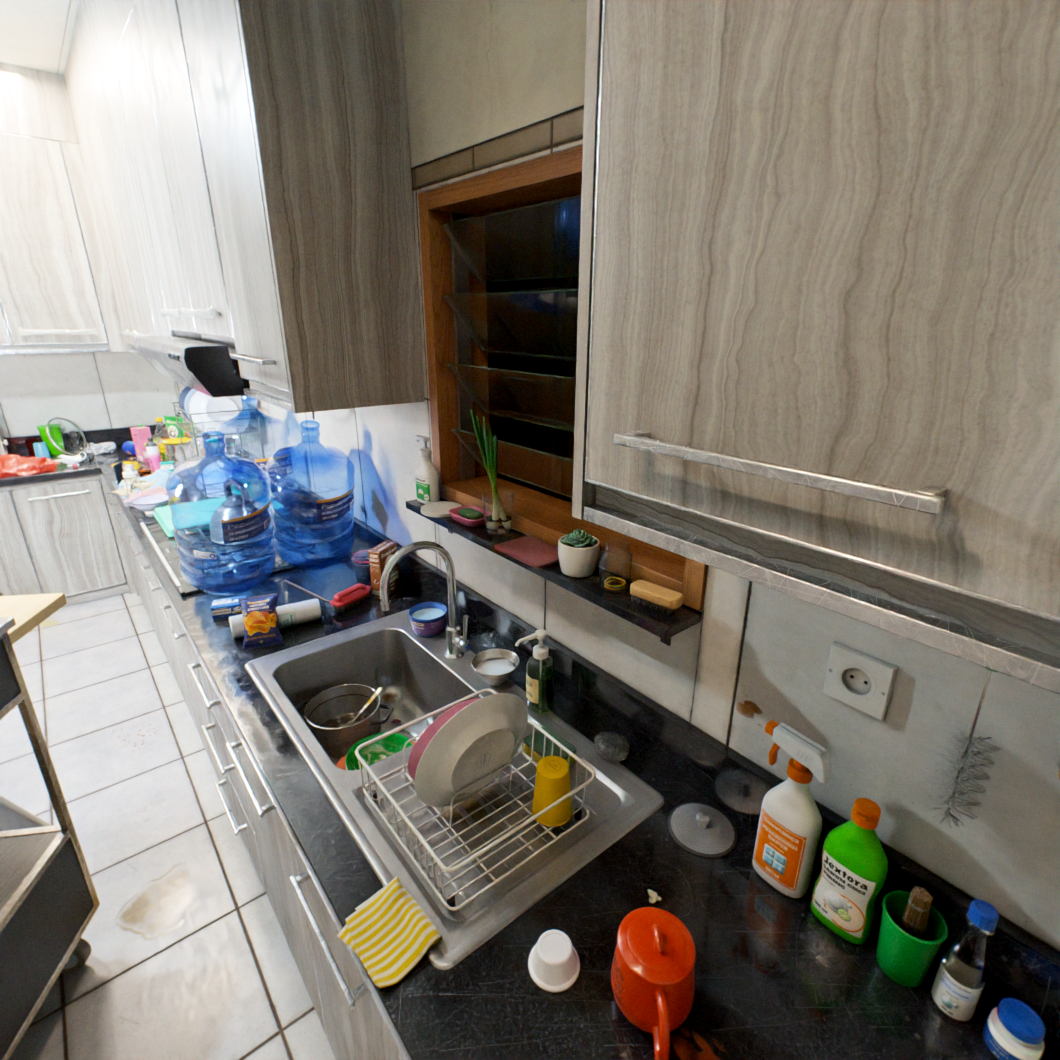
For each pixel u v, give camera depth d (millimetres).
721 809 1057
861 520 443
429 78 1292
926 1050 717
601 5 524
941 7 347
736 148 456
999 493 374
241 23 1145
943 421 389
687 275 511
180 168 1710
